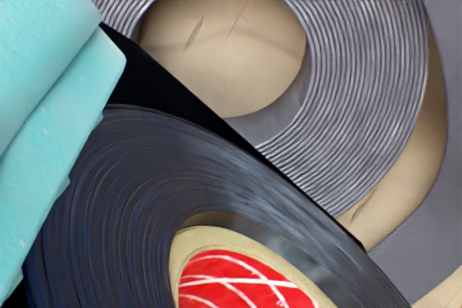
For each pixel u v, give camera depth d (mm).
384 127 192
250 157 85
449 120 191
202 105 86
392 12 179
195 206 67
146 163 67
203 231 70
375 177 197
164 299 54
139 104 86
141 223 59
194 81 215
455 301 243
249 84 215
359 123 191
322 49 184
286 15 207
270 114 209
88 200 56
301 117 191
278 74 213
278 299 77
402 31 181
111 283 51
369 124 191
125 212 58
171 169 69
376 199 228
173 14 207
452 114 189
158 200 63
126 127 69
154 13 207
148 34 210
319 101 190
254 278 75
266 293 76
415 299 237
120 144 66
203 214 68
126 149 66
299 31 208
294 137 194
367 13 180
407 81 186
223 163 79
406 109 190
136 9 181
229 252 71
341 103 189
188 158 73
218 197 72
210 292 75
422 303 243
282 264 76
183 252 64
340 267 81
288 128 192
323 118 191
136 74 84
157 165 68
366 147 194
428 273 232
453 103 186
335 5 179
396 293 87
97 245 53
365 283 83
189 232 68
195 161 74
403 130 192
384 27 181
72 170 57
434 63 211
